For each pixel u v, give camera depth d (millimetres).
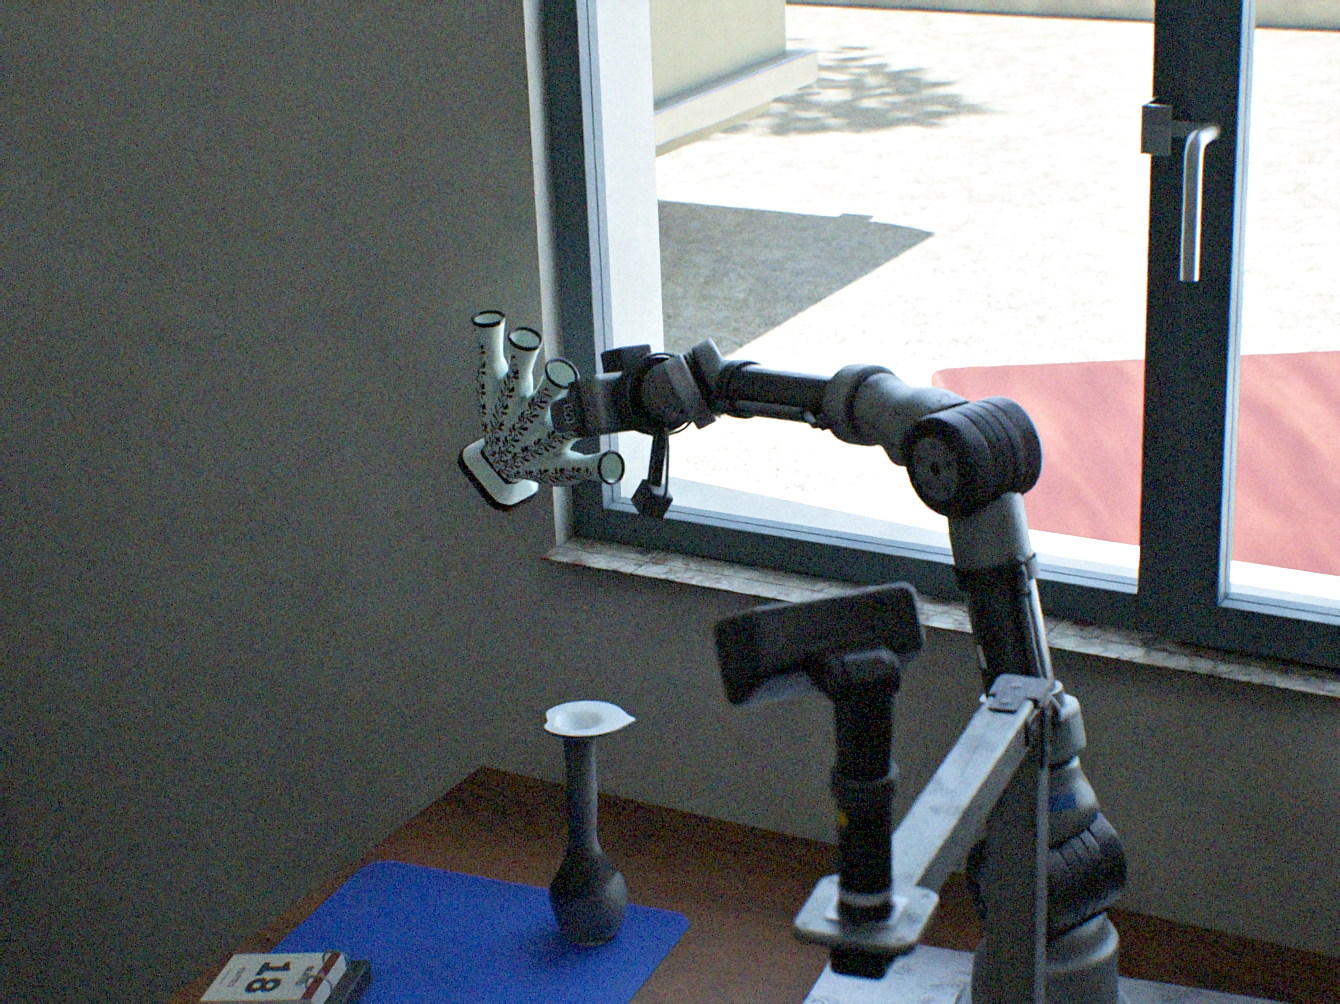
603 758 2448
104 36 2454
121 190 2510
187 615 2665
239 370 2513
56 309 2610
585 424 2072
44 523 2726
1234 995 2026
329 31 2319
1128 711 2143
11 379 2677
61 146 2530
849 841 1240
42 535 2734
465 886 2279
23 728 2856
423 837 2374
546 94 2259
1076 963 1770
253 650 2634
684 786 2410
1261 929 2151
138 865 2838
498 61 2238
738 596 2304
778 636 1229
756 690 1244
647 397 2018
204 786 2741
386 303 2392
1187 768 2134
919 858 1317
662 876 2284
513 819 2401
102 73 2471
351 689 2584
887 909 1255
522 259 2297
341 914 2240
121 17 2436
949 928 2178
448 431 2407
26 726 2853
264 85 2377
